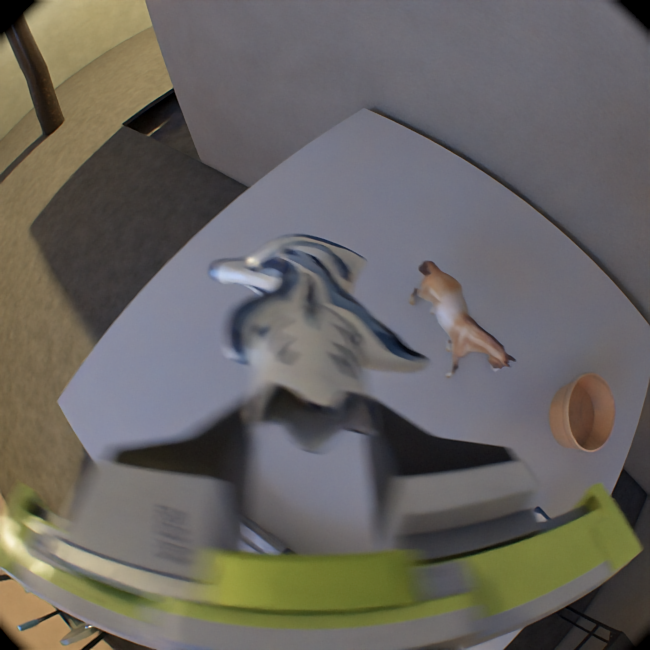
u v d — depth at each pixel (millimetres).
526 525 64
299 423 114
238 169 1621
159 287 592
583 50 277
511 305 580
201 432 93
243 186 1736
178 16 733
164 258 1587
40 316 1489
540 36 320
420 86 636
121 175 1833
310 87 849
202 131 1480
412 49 546
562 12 234
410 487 70
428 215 644
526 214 658
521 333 562
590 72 308
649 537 855
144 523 54
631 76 236
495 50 422
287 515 465
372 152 706
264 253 222
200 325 566
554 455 484
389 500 79
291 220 637
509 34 365
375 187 667
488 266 607
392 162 696
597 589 939
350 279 217
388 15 484
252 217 641
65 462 1225
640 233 485
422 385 533
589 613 843
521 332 562
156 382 532
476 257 613
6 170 2134
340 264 216
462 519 66
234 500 80
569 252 627
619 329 565
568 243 636
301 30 644
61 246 1653
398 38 536
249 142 1333
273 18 634
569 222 653
